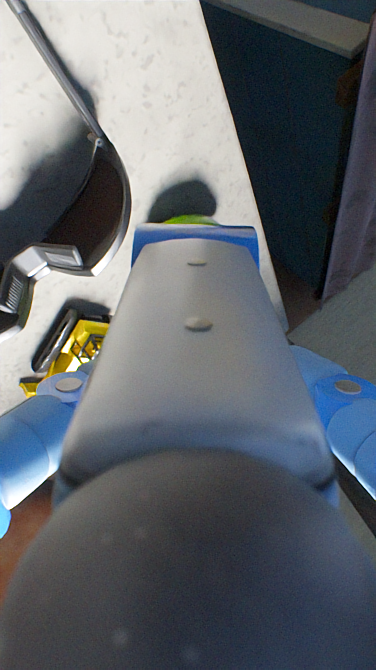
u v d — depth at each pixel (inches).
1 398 12.44
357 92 20.00
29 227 9.29
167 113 9.39
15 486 3.37
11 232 9.12
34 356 12.03
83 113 7.66
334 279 44.71
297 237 42.59
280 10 23.56
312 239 40.02
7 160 8.06
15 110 7.55
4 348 11.21
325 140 27.46
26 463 3.46
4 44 6.83
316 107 25.77
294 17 22.91
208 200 11.97
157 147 9.84
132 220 10.84
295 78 25.38
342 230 35.28
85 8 7.14
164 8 7.86
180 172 10.72
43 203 9.10
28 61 7.16
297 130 29.26
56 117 8.05
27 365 12.15
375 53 19.84
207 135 10.44
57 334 11.66
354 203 31.88
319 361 4.70
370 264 47.12
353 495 23.85
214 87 9.63
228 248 2.06
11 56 6.98
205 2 27.27
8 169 8.19
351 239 37.03
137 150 9.58
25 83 7.35
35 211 9.12
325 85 23.69
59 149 8.52
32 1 6.71
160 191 10.75
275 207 41.79
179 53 8.60
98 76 7.99
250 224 13.85
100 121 8.62
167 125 9.60
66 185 9.14
